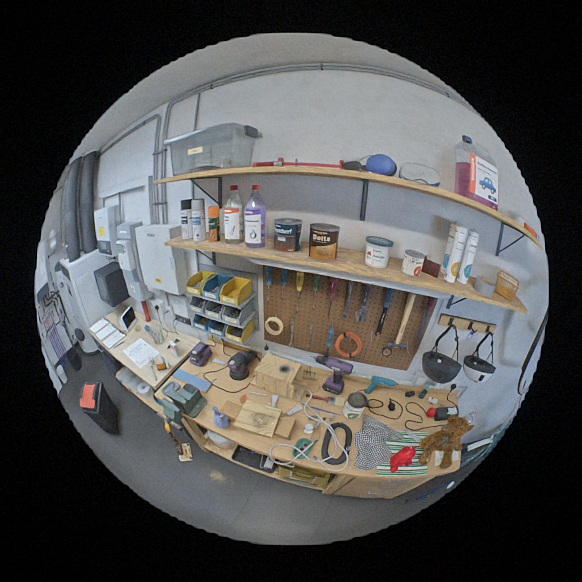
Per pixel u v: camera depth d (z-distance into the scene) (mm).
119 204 1287
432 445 722
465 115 450
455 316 880
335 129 740
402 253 876
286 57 530
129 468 960
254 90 732
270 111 774
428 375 848
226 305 1158
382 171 594
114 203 1359
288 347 1312
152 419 1606
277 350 1354
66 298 1641
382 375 1180
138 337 1487
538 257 521
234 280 1196
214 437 1308
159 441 1407
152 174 1115
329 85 638
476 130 465
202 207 919
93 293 1535
